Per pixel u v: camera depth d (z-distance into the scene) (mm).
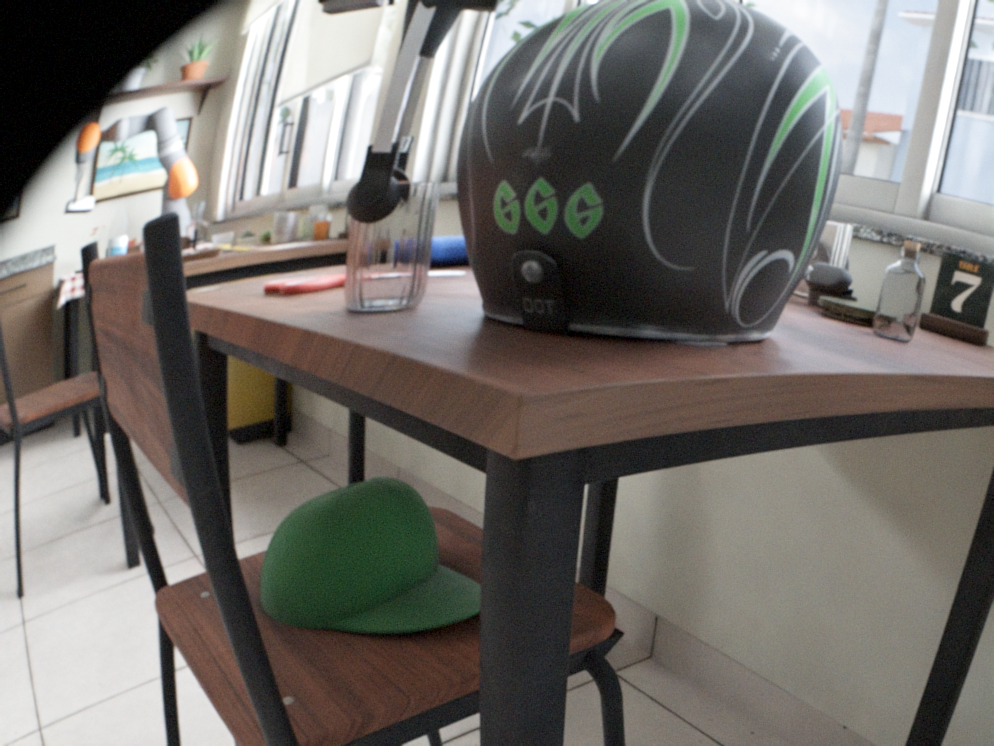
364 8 331
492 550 416
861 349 579
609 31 312
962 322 864
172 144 2169
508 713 460
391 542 678
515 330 438
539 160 348
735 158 358
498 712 468
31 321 2103
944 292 855
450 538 868
